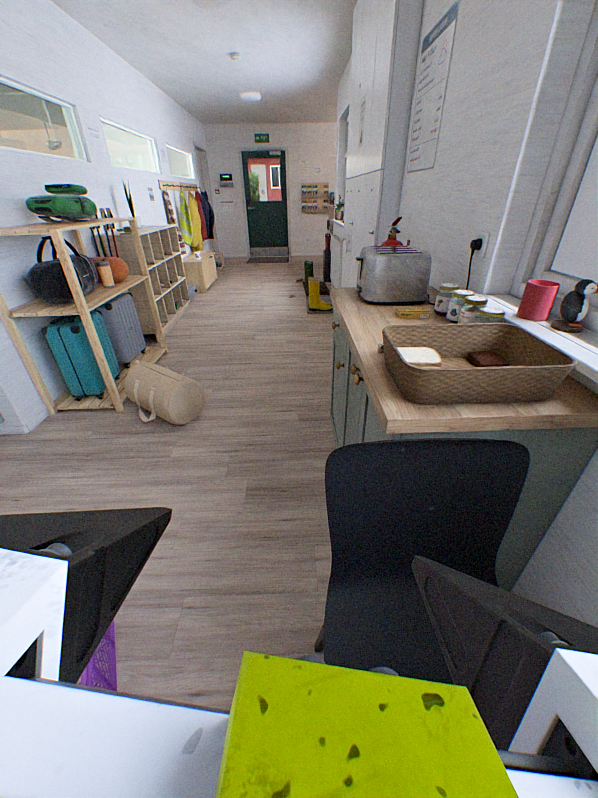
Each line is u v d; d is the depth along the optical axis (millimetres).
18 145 5552
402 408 695
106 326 2450
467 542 744
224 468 1757
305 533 1412
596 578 749
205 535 1410
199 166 6696
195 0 2215
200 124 6301
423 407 697
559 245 1003
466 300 1009
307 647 1052
